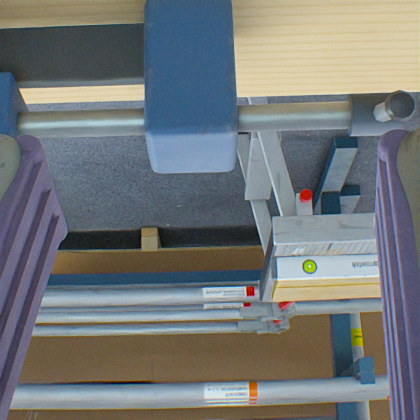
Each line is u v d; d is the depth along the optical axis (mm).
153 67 420
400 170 85
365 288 2144
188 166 443
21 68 448
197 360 3160
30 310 91
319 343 3173
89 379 3139
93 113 434
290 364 3144
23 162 93
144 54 428
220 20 429
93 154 2664
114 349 3183
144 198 3061
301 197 1806
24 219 90
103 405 2474
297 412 3070
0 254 85
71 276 2821
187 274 2816
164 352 3175
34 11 452
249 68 519
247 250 3329
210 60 420
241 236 3535
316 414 3065
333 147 2601
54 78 445
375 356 3146
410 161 85
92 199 3060
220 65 419
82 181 2886
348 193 2973
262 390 2354
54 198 100
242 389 2356
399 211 81
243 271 2815
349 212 3143
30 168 94
